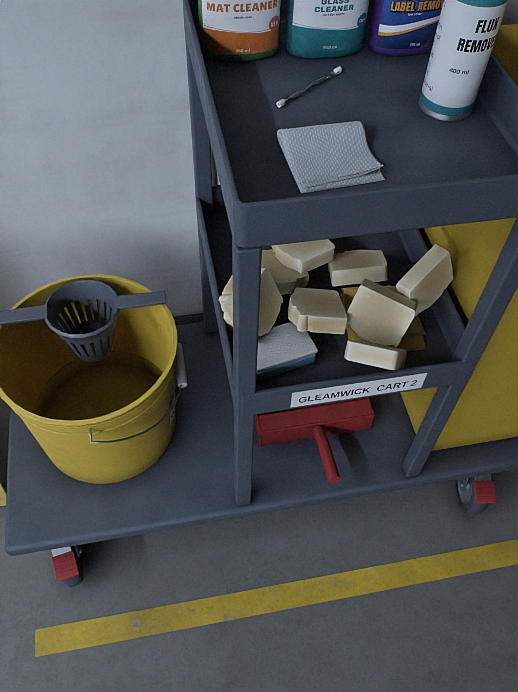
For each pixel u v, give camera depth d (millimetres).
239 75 834
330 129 740
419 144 759
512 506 1418
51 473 1229
